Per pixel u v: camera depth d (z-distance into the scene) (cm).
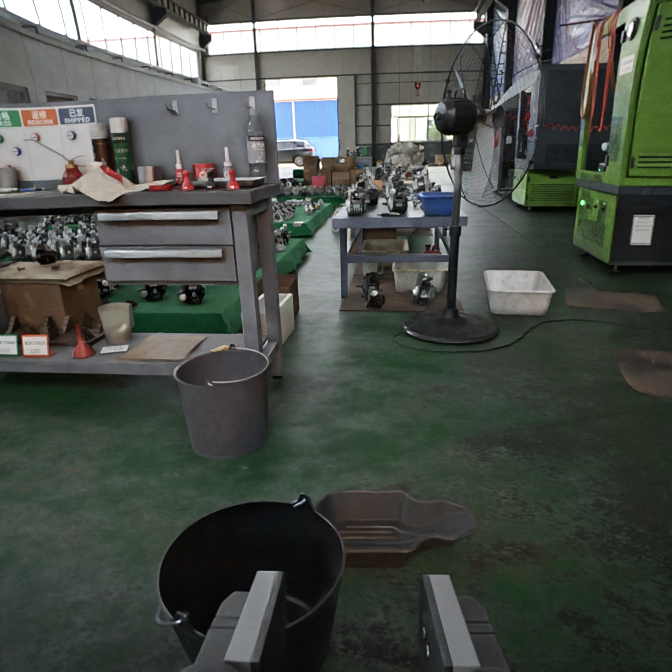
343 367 227.0
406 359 234.0
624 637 98.6
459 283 362.8
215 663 9.1
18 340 208.1
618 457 156.5
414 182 420.6
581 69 646.6
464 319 267.8
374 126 2782.3
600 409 185.5
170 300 281.9
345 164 1187.9
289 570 108.8
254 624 10.5
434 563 118.8
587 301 311.7
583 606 105.5
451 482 147.4
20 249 392.0
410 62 2677.9
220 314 257.0
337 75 2725.1
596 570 114.6
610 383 205.3
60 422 186.1
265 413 166.4
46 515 137.1
